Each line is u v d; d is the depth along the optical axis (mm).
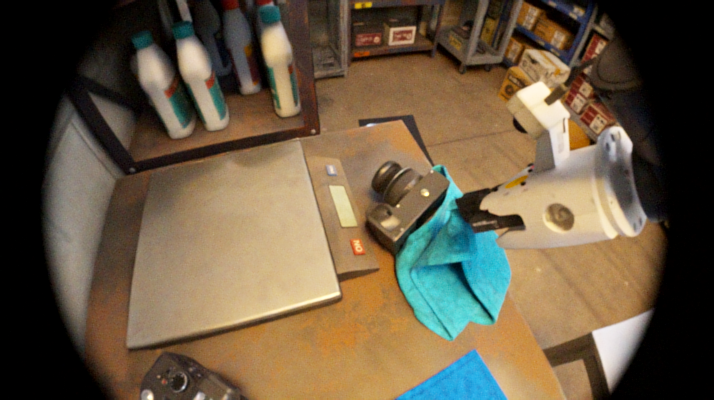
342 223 435
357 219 454
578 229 164
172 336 309
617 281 1294
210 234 395
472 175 1728
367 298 399
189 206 424
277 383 331
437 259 332
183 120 581
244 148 632
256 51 874
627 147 165
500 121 2081
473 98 2263
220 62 743
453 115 2106
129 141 632
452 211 329
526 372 337
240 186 450
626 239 1450
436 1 2247
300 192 444
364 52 2457
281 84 585
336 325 376
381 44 2490
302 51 498
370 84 2352
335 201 461
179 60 494
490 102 2237
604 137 155
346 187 496
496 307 369
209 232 397
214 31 679
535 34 2158
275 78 572
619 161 158
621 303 1220
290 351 355
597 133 1871
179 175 464
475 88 2363
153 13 860
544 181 186
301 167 478
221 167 476
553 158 192
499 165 1787
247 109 674
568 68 1822
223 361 343
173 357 281
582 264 1359
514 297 1260
